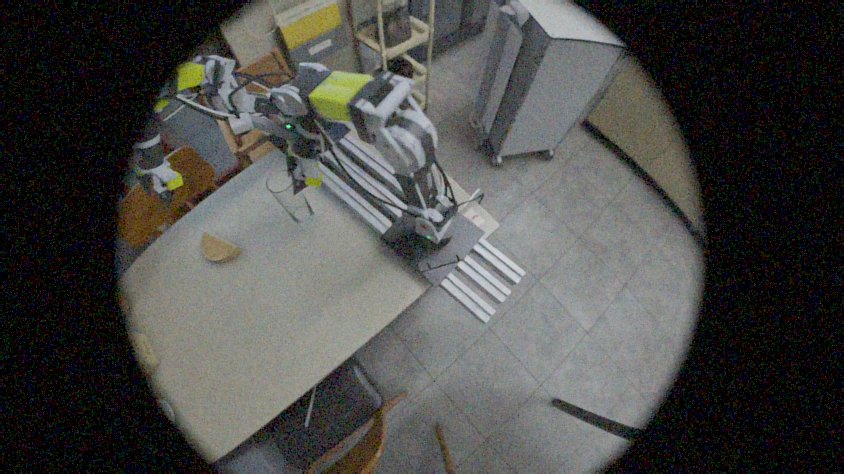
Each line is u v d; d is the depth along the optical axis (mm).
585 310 1384
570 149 1719
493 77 1175
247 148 871
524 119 1298
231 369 632
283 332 663
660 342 1311
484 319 630
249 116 415
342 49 1296
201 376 624
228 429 584
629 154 1589
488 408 1244
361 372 899
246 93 523
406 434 1211
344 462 628
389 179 753
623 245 1499
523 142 1494
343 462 633
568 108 1263
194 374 625
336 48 1190
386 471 1156
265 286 700
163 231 1378
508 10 901
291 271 713
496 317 1382
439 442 1079
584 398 1242
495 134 1538
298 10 936
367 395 867
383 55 1213
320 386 874
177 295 692
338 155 781
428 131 375
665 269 1447
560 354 1316
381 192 742
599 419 879
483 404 1250
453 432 1211
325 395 865
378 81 339
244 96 523
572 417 1215
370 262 719
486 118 1386
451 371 1302
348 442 1199
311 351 648
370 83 339
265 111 591
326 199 781
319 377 629
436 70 1960
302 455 803
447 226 619
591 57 955
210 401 604
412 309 1400
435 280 655
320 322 670
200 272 714
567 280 1438
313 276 708
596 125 1659
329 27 1092
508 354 1323
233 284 702
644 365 1277
